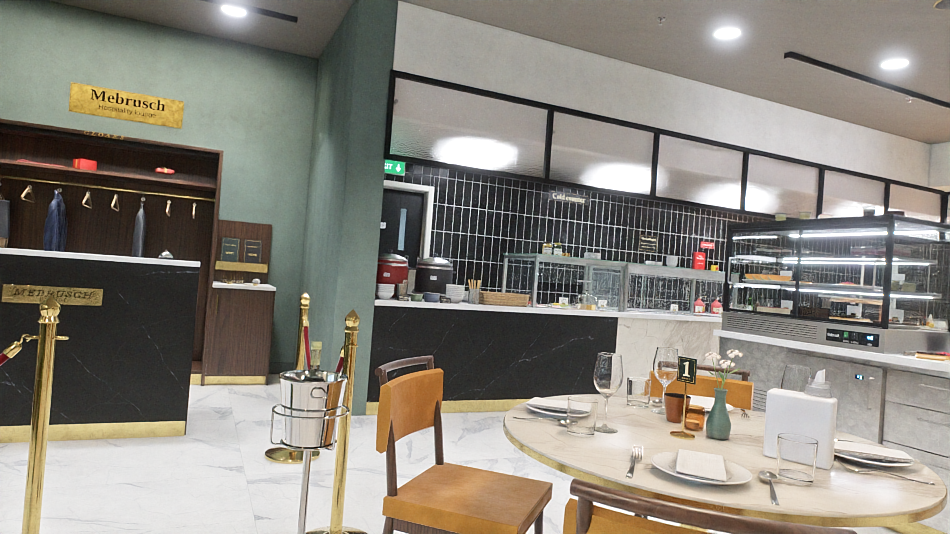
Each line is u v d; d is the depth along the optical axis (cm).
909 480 141.1
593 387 560.3
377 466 351.6
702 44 514.5
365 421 451.8
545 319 537.2
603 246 779.9
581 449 146.3
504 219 718.8
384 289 477.6
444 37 490.8
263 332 551.7
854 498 125.0
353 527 267.2
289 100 613.2
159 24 562.7
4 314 340.3
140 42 557.0
